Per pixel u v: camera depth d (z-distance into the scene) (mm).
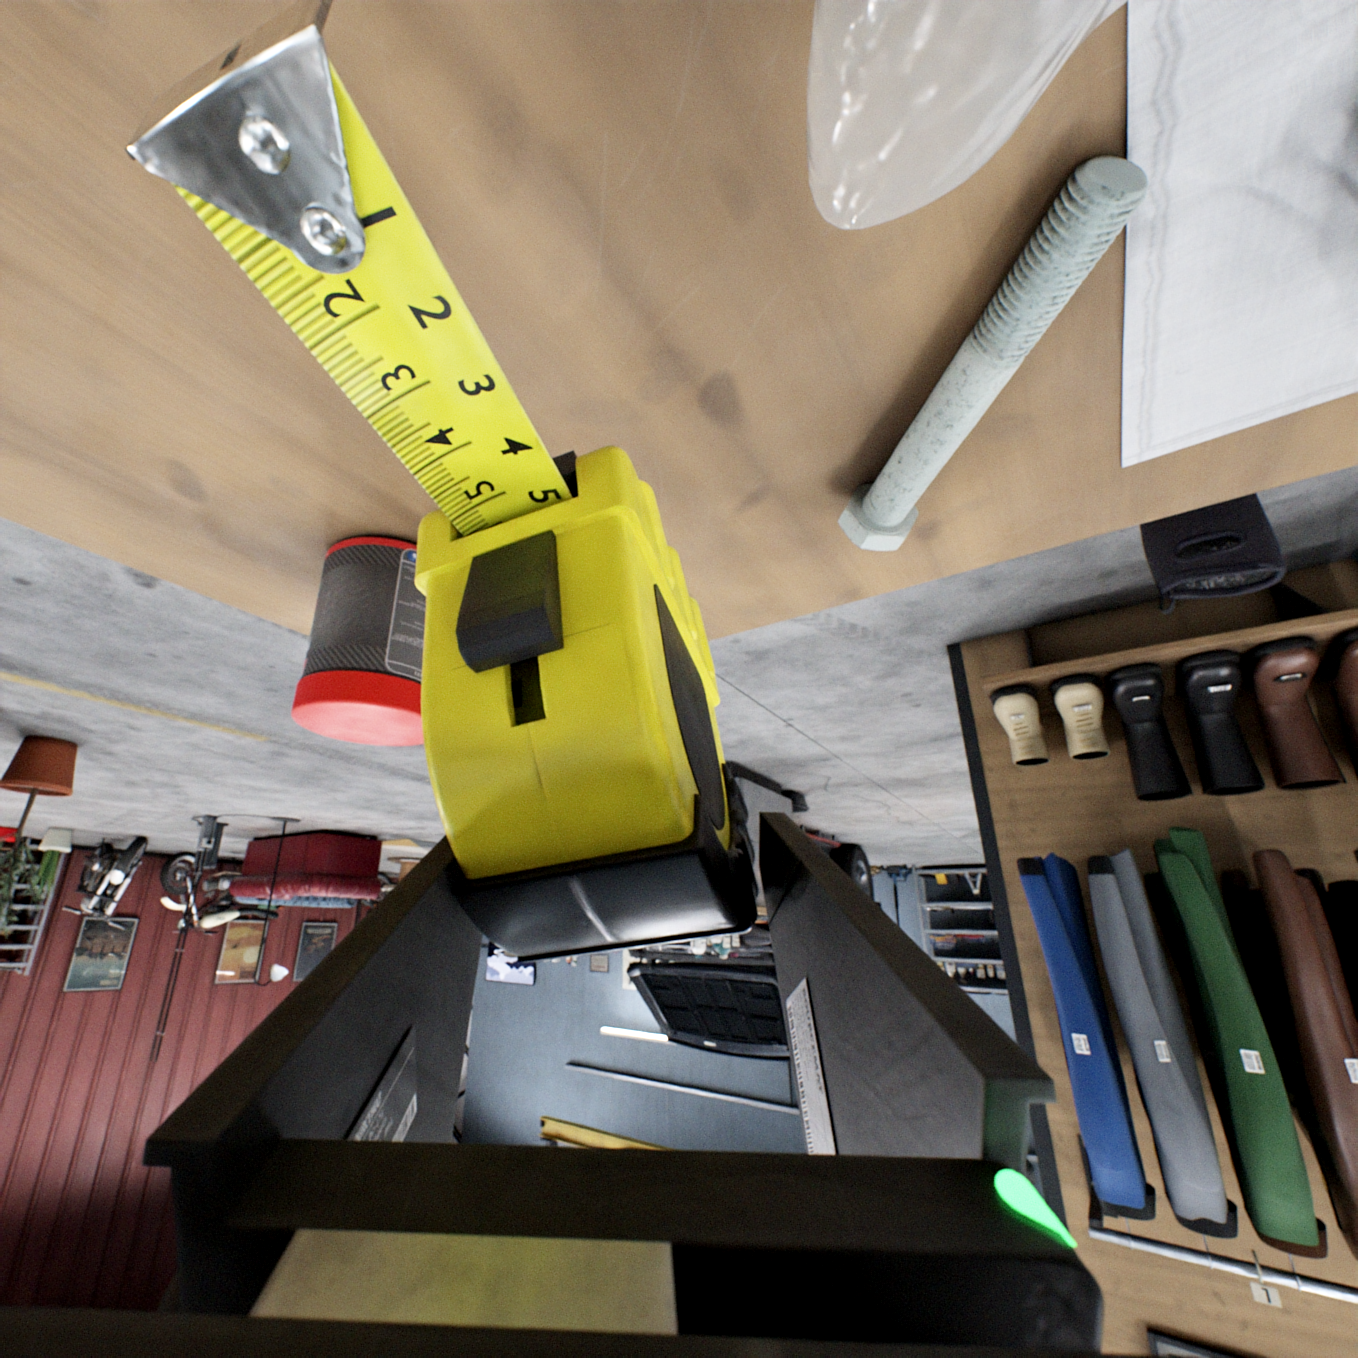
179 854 9661
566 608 86
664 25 143
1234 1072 1145
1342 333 208
